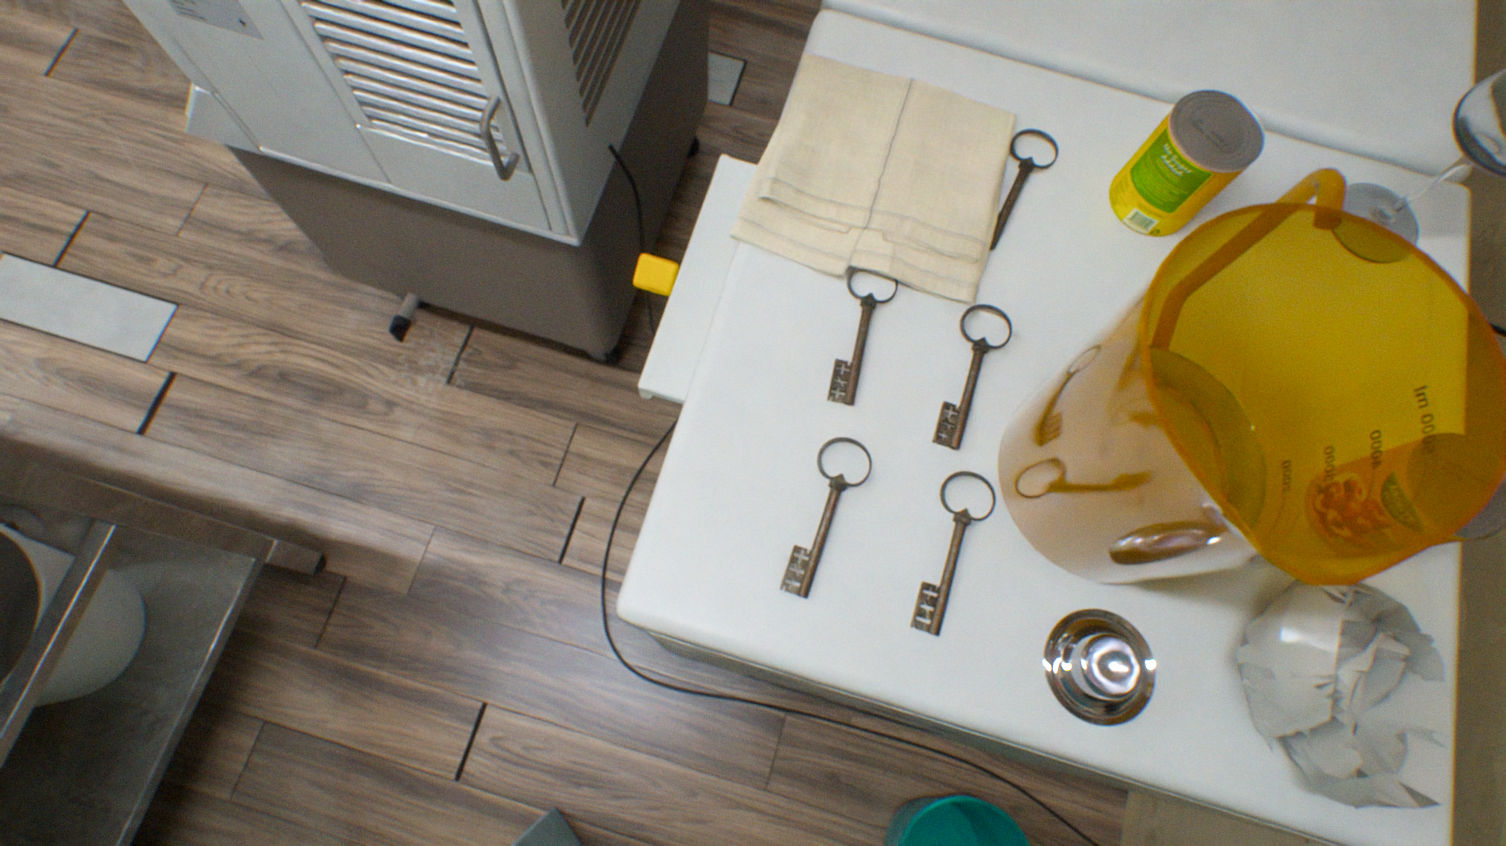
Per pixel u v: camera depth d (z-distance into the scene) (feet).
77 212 5.378
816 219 2.350
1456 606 2.139
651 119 4.000
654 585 2.050
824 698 3.652
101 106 5.616
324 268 5.346
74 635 3.440
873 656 2.026
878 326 2.286
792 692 4.719
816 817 4.534
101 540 3.114
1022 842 4.008
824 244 2.333
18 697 2.942
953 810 4.567
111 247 5.318
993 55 2.585
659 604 2.037
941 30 2.618
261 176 3.776
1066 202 2.433
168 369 5.101
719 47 6.007
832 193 2.369
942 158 2.381
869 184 2.367
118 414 5.002
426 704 4.607
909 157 2.375
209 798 4.419
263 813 4.411
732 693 4.701
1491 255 3.235
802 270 2.325
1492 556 2.845
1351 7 2.705
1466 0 2.738
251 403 5.061
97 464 4.908
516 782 4.514
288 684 4.603
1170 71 2.592
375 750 4.526
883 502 2.140
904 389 2.235
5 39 5.735
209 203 5.443
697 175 5.683
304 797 4.441
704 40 4.634
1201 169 2.109
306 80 2.773
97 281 5.263
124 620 3.799
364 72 2.640
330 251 4.430
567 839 4.205
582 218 3.267
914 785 4.606
